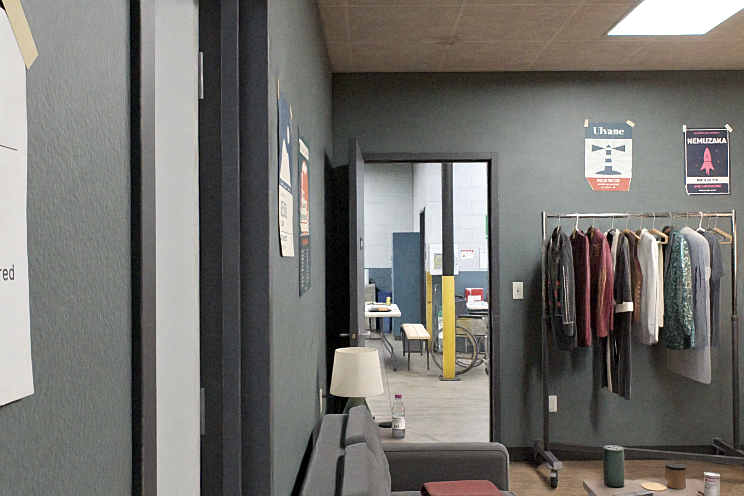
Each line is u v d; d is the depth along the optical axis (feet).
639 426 15.867
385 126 15.918
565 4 11.676
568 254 14.009
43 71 1.807
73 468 1.969
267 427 5.560
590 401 15.868
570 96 15.947
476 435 18.094
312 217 10.213
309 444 9.422
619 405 15.870
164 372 5.398
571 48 14.196
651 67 15.711
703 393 15.883
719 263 14.002
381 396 23.145
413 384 25.223
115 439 2.293
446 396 23.059
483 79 15.942
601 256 14.003
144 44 2.502
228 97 5.537
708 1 11.542
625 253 14.012
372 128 15.916
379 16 12.190
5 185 1.602
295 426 7.709
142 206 2.468
